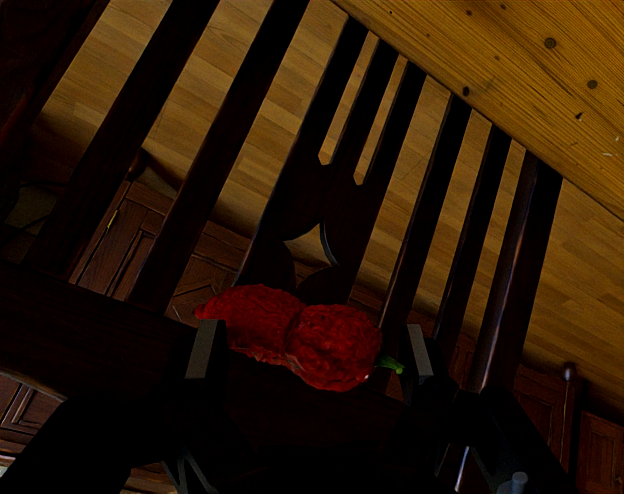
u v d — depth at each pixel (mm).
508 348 556
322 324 210
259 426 406
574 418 2711
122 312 363
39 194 1819
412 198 1746
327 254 467
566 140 535
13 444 1265
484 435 199
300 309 215
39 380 333
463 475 506
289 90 1429
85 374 347
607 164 558
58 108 1533
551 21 435
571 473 2587
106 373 353
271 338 206
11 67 338
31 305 335
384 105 1449
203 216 405
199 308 214
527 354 2616
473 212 564
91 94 1484
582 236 1848
